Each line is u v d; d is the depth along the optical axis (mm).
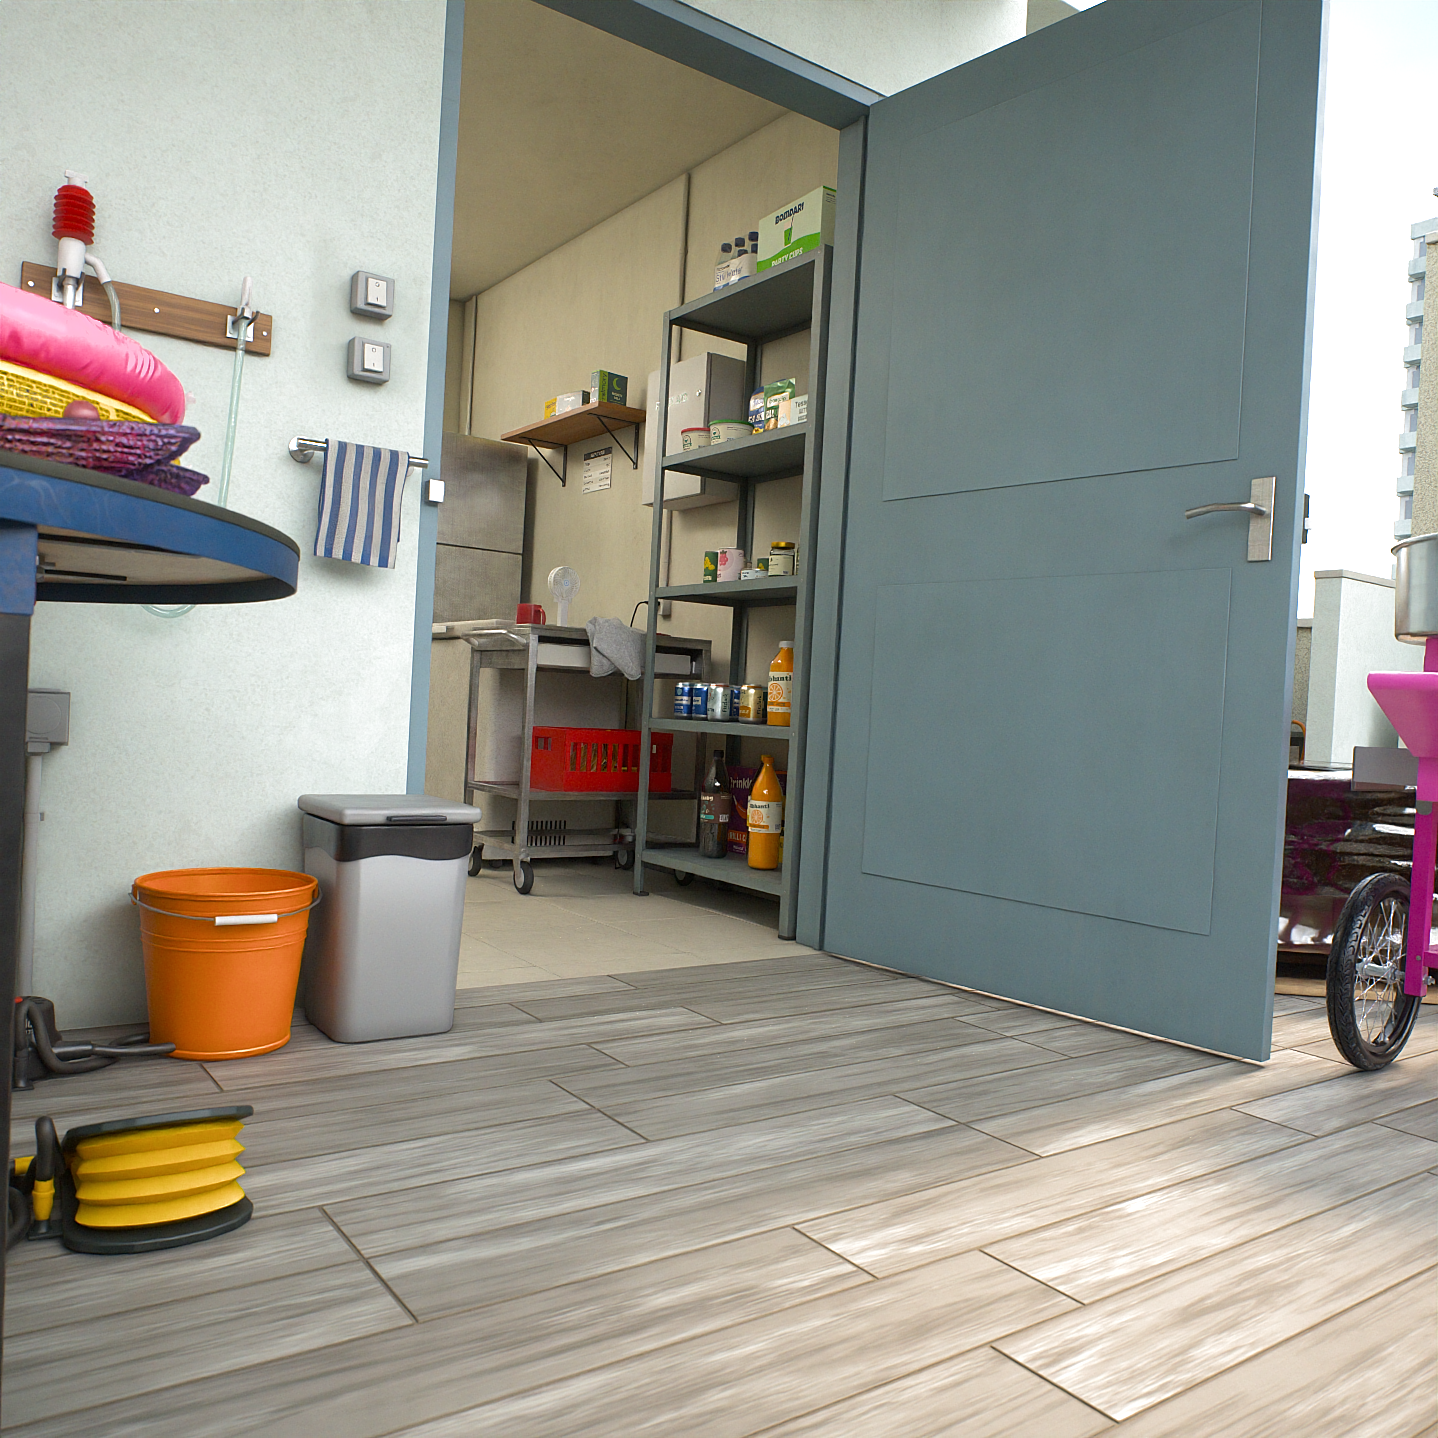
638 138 4055
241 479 2117
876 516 2858
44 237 1924
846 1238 1363
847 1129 1723
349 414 2223
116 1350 1052
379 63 2225
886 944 2797
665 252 4394
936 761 2700
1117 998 2355
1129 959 2338
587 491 4799
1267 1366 1128
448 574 4935
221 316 2073
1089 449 2433
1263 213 2181
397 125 2250
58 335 1187
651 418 4146
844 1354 1114
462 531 4962
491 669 4043
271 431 2143
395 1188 1434
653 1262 1283
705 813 3600
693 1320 1162
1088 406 2437
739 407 3964
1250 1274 1321
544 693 4143
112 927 2028
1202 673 2241
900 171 2828
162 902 1846
